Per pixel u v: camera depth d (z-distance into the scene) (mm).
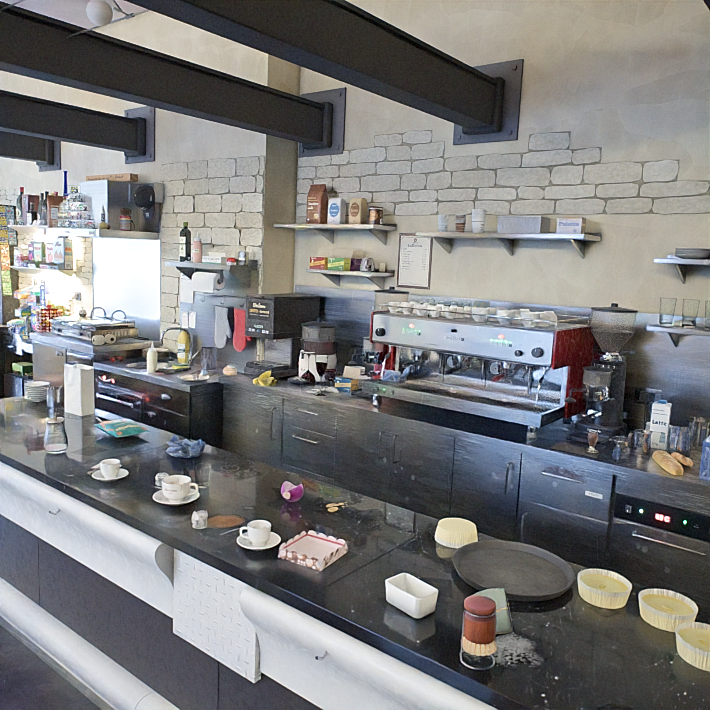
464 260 3755
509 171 3531
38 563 2448
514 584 1592
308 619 1479
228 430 4164
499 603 1349
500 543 1795
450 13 3680
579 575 1576
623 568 2686
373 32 2642
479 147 3638
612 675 1259
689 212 3007
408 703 1317
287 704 1649
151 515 1917
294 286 4603
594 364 3072
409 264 3984
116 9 2528
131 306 5337
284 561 1666
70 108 4548
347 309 4309
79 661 2181
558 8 3306
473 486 3089
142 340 5049
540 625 1423
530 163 3457
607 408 3044
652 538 2573
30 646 2772
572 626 1425
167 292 5011
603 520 2719
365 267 3944
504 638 1366
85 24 5238
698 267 3010
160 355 4910
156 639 1995
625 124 3155
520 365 3242
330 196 4319
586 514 2762
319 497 2121
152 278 5126
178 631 1873
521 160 3493
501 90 3470
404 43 2811
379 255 4125
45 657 2692
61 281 6006
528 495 2919
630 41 3110
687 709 1170
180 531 1817
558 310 3426
